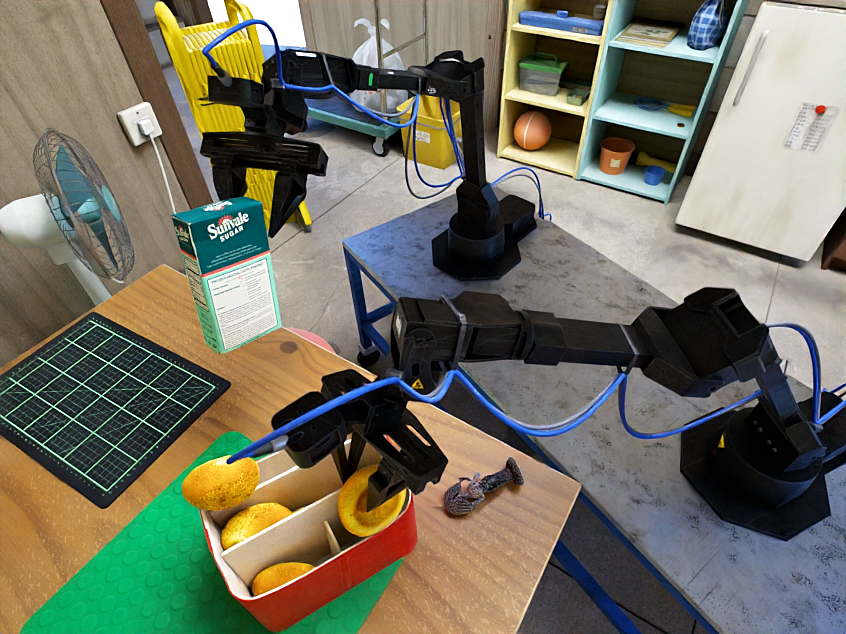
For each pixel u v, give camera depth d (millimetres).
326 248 1974
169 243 1500
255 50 1634
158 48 3358
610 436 825
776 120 1575
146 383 817
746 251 1912
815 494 740
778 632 626
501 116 2303
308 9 2788
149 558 623
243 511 524
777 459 696
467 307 443
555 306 1041
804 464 681
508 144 2479
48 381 823
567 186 2262
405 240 1210
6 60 1022
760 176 1697
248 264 590
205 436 749
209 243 544
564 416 853
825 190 1619
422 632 565
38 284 1233
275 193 588
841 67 1414
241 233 570
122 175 1307
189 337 891
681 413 853
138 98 1269
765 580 668
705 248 1930
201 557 622
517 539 635
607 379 907
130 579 606
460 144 2409
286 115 619
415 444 455
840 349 1564
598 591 912
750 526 709
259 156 599
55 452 731
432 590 595
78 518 664
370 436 444
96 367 842
